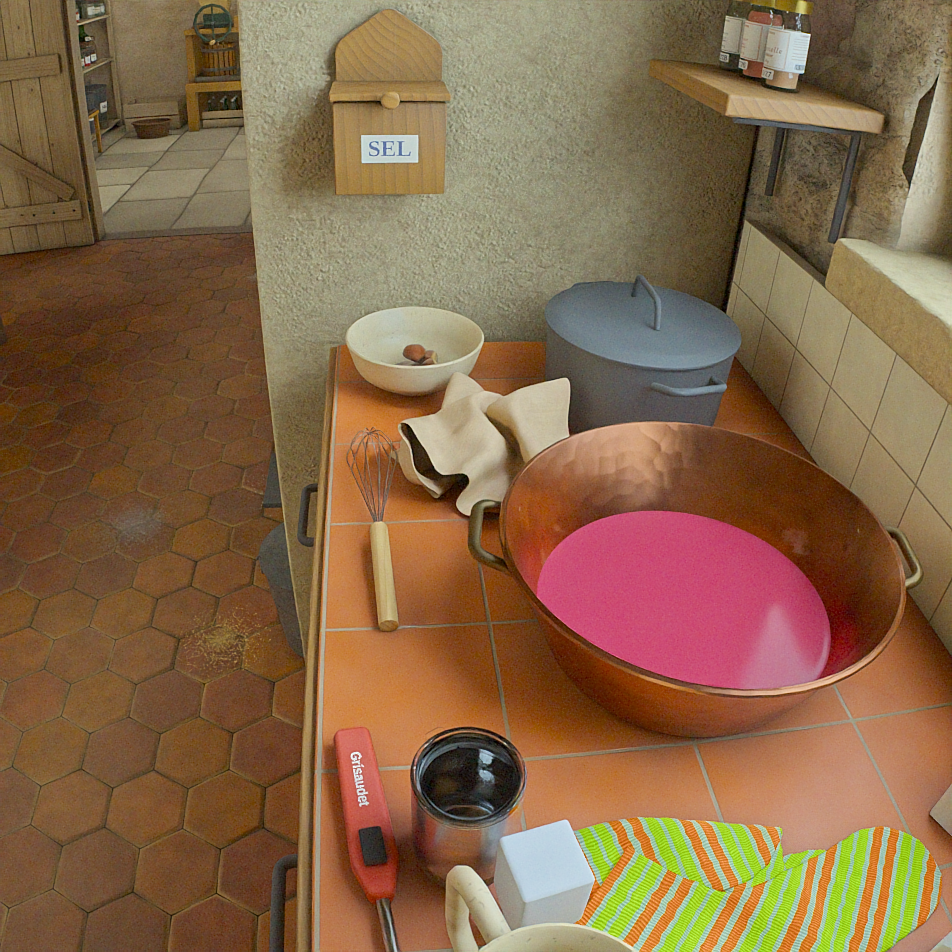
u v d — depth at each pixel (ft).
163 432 8.297
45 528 6.923
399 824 1.828
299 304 3.892
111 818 4.664
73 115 11.632
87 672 5.624
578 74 3.377
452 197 3.666
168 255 12.562
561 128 3.522
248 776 5.042
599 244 3.881
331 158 3.485
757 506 2.581
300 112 3.343
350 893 1.672
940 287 2.499
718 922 1.618
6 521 6.966
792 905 1.611
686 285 4.063
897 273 2.571
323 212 3.631
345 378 3.551
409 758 1.986
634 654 2.163
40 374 9.241
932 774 1.951
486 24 3.209
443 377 3.257
